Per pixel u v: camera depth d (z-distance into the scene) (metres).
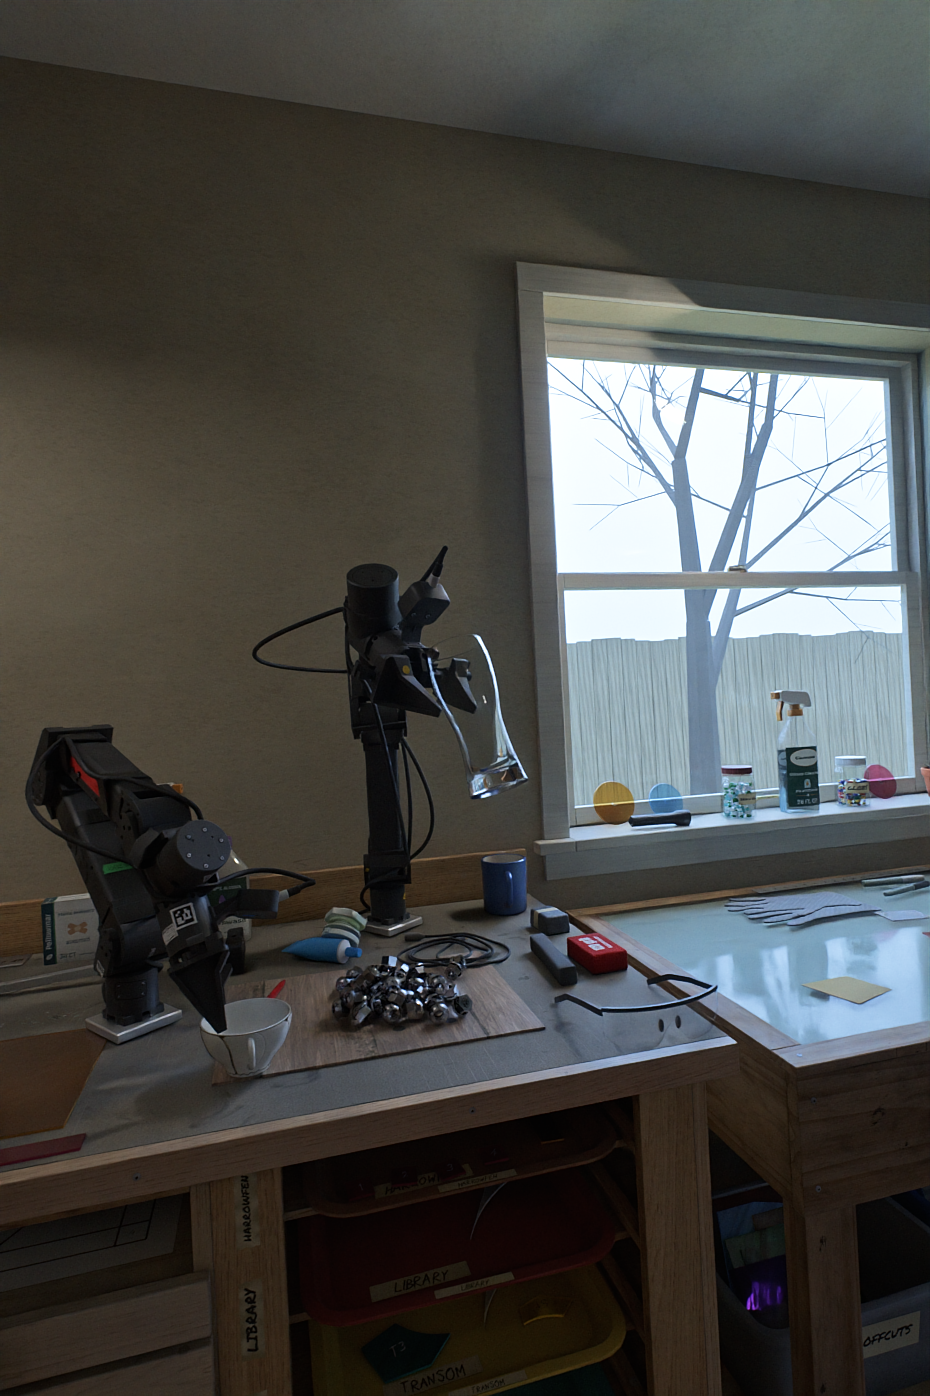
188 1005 1.001
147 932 0.910
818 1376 0.846
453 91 1.401
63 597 1.299
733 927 1.359
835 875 1.701
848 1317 0.857
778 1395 1.048
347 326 1.429
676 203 1.613
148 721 1.332
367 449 1.437
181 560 1.349
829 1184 0.846
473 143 1.497
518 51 1.323
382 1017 0.902
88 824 0.985
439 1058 0.816
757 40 1.326
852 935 1.286
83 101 1.315
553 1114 0.934
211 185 1.368
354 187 1.435
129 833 0.852
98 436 1.316
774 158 1.622
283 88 1.376
